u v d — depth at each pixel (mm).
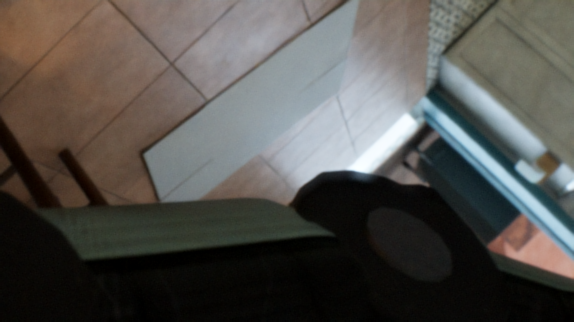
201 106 2021
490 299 54
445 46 3394
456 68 3406
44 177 1727
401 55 2987
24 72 1366
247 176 2795
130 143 1899
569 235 3484
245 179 2807
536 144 3229
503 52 3333
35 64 1374
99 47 1473
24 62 1343
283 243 51
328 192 60
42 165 1681
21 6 1221
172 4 1532
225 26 1762
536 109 3206
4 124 1317
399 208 62
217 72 1926
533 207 3691
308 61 2292
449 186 4501
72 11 1324
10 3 1197
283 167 3041
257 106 2289
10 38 1264
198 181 2444
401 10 2555
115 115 1732
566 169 3123
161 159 2093
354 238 55
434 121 4121
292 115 2587
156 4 1492
